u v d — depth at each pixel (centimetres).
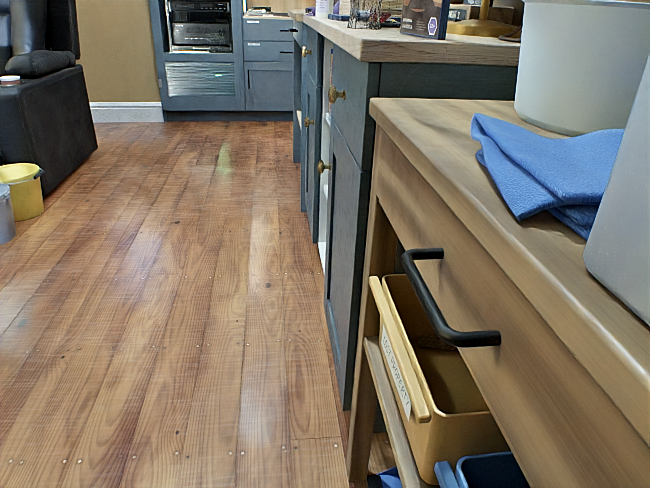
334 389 117.6
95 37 321.8
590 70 42.7
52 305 144.0
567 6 42.3
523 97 51.2
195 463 97.1
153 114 351.1
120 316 140.6
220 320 140.9
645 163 18.3
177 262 170.2
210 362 124.6
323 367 124.6
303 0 385.3
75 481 91.9
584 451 20.6
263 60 339.9
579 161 33.2
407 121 49.6
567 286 21.3
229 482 93.6
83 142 259.4
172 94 345.3
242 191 233.8
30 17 232.2
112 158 273.7
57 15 245.3
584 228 25.8
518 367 26.5
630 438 17.8
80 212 205.5
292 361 126.2
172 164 267.1
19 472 92.8
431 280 41.2
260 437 103.8
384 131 53.9
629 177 19.2
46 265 164.8
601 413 19.5
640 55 39.8
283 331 137.4
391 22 102.2
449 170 35.6
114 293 151.2
